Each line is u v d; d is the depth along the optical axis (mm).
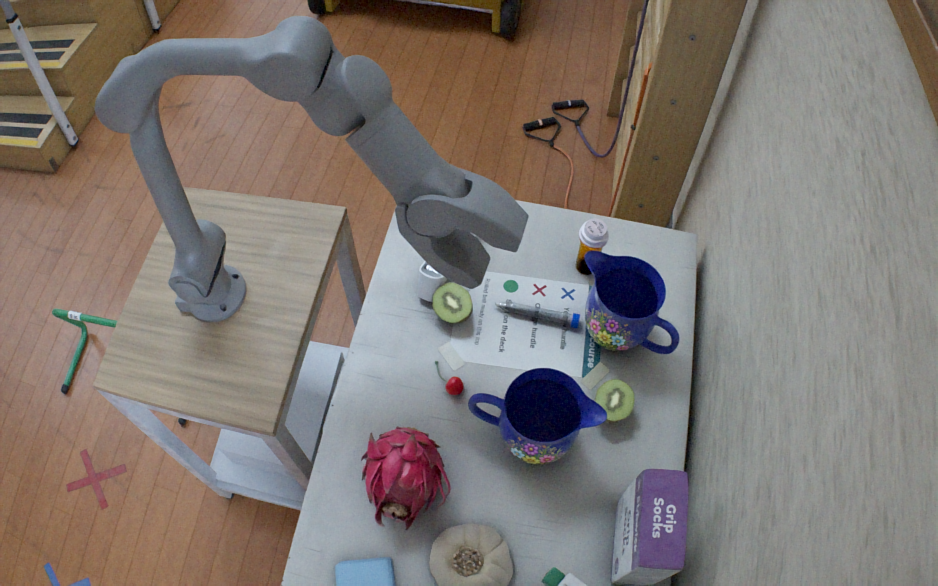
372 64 669
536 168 2150
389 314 977
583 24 2562
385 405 906
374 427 890
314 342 1667
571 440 798
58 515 1510
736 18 908
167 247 1116
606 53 2470
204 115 2262
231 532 1537
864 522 396
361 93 644
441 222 700
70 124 2144
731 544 662
